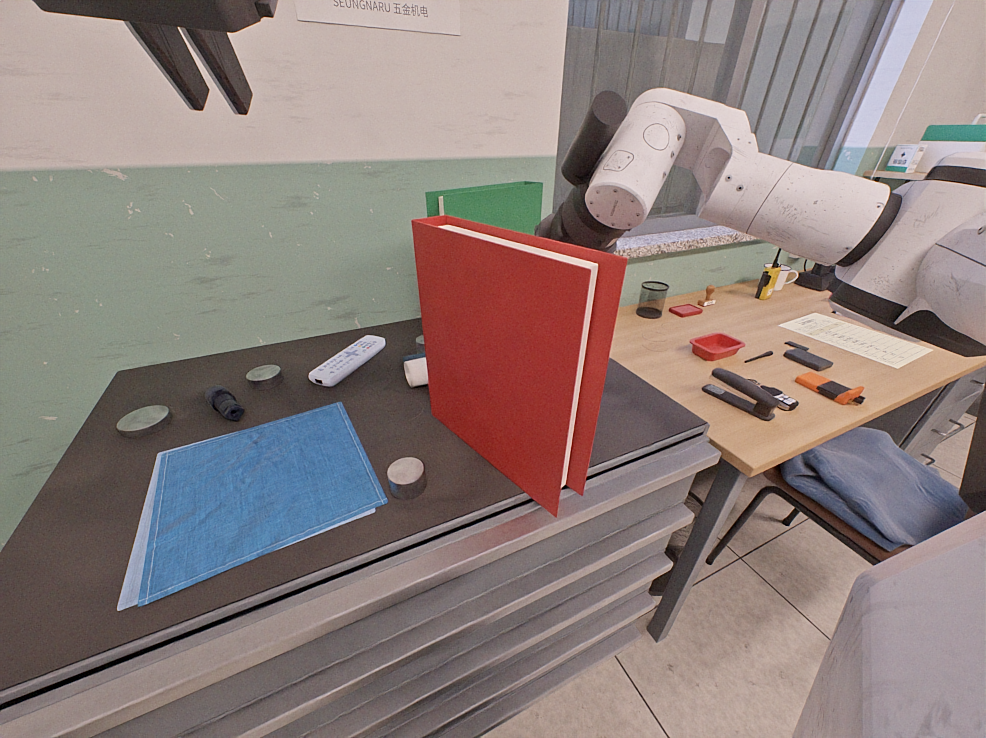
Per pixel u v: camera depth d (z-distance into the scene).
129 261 0.731
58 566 0.438
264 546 0.457
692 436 0.682
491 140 0.897
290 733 0.542
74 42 0.581
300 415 0.667
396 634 0.534
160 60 0.225
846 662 0.073
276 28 0.662
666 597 1.043
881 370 0.973
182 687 0.365
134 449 0.599
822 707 0.087
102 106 0.623
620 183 0.361
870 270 0.328
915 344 1.090
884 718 0.053
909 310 0.303
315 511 0.499
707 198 0.391
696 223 1.422
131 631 0.381
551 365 0.397
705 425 0.654
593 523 0.618
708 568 1.330
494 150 0.911
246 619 0.407
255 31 0.654
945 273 0.257
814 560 1.354
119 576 0.428
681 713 0.998
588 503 0.536
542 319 0.383
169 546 0.457
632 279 1.301
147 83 0.631
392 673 0.581
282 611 0.415
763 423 0.796
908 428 1.232
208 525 0.481
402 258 0.944
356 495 0.521
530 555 0.582
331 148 0.777
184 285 0.785
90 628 0.383
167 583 0.419
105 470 0.562
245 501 0.512
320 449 0.596
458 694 0.727
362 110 0.768
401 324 0.988
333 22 0.687
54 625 0.386
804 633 1.157
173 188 0.707
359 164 0.810
